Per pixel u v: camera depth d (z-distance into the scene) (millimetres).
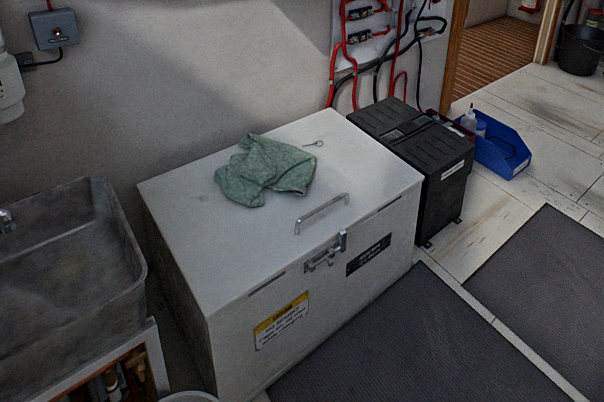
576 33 2670
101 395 839
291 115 1364
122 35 943
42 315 728
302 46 1301
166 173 1068
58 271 803
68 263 814
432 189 1245
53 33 823
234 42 1138
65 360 638
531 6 3194
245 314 823
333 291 1010
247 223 940
